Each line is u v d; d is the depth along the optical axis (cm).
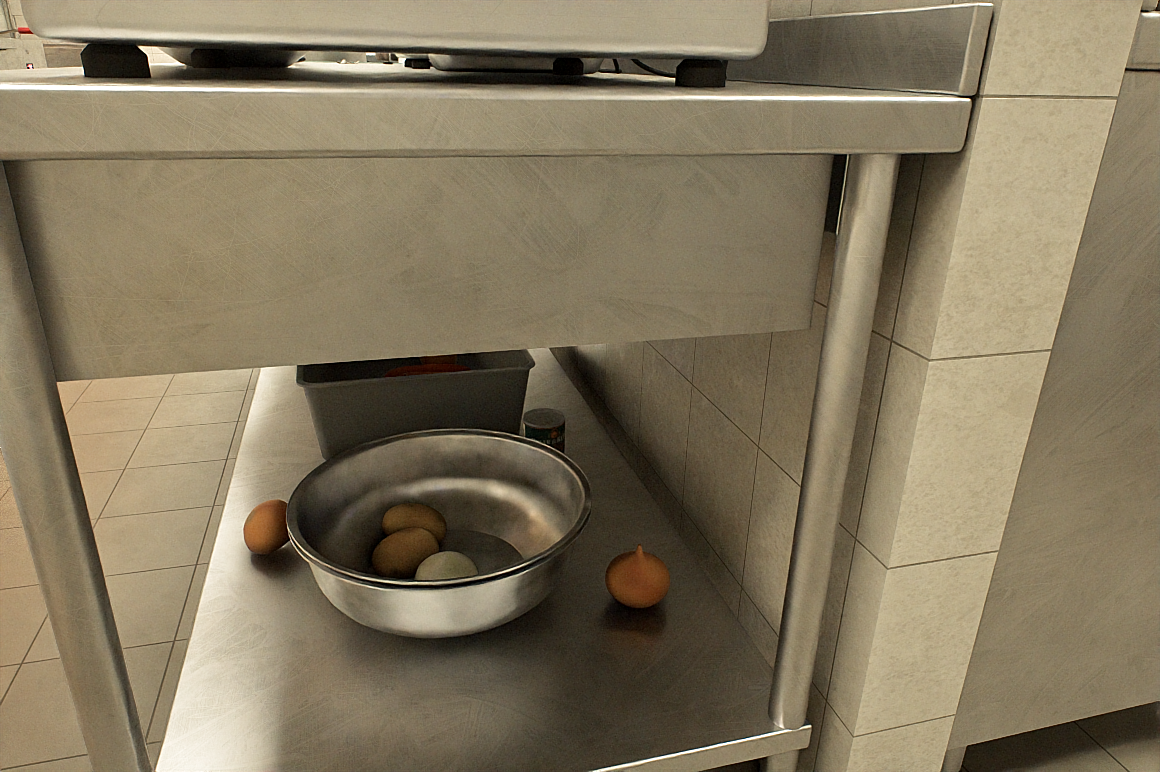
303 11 51.0
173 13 49.2
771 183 61.4
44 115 42.0
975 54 55.1
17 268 47.2
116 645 58.4
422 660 87.6
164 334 53.7
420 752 76.0
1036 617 80.6
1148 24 57.8
